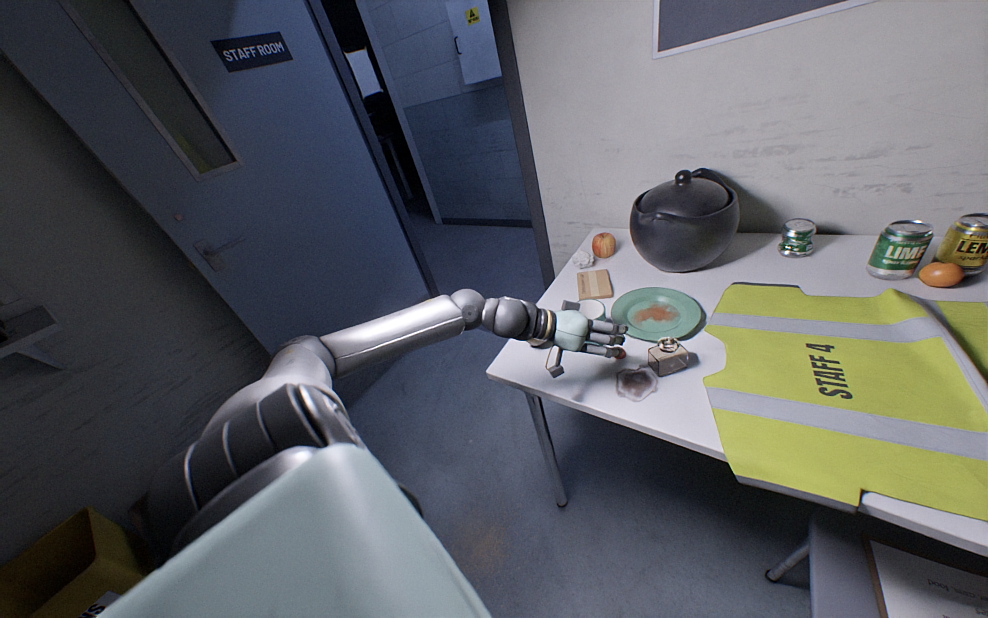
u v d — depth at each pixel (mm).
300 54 1468
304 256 1611
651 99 997
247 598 115
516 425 1583
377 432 1756
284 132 1466
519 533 1234
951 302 706
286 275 1564
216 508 183
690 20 850
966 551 956
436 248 3323
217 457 214
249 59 1340
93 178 1183
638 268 1049
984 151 754
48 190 1120
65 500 1250
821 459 546
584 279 1052
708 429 624
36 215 1110
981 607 578
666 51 906
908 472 512
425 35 2635
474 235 3335
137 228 1273
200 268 1325
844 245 904
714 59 880
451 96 2815
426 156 3339
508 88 1190
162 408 1402
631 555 1107
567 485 1320
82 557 1262
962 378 583
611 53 986
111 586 1104
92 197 1186
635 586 1048
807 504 1104
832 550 678
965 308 687
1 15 946
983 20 664
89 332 1224
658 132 1035
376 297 1953
